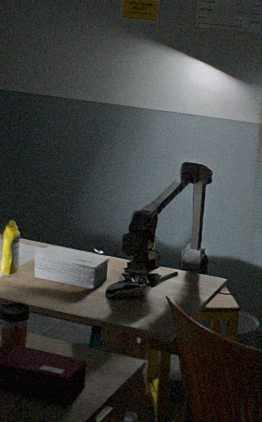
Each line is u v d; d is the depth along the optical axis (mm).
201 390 2360
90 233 4538
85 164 4487
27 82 4531
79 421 2161
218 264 4319
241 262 4276
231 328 3482
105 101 4395
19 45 4515
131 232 3031
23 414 2170
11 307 2470
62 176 4543
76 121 4467
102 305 2931
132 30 4288
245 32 4096
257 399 2148
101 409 2258
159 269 3331
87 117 4442
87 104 4431
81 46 4395
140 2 4248
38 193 4608
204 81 4201
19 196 4651
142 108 4332
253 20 4071
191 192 4310
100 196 4485
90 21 4357
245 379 2149
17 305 2487
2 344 2451
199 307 2984
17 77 4547
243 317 4210
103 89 4389
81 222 4546
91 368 2460
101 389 2340
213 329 3753
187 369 2379
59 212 4582
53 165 4551
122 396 2876
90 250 4553
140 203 4414
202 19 4154
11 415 2160
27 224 4660
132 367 2488
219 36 4142
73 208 4549
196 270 3599
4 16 4520
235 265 4289
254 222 4222
